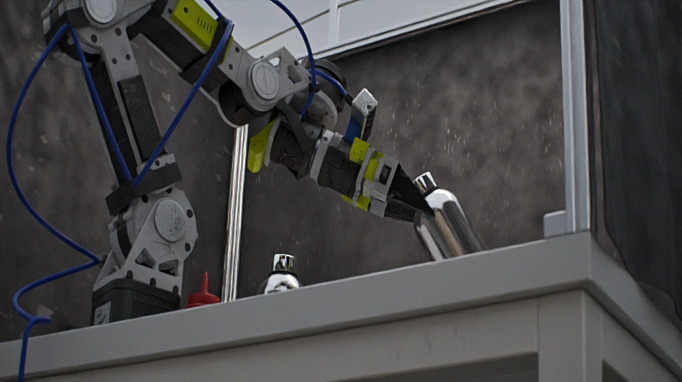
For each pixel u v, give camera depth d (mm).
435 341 979
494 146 2111
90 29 1359
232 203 2370
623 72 1048
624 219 996
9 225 1880
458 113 2169
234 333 1085
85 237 2022
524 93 2107
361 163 1506
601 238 1934
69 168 2005
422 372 984
